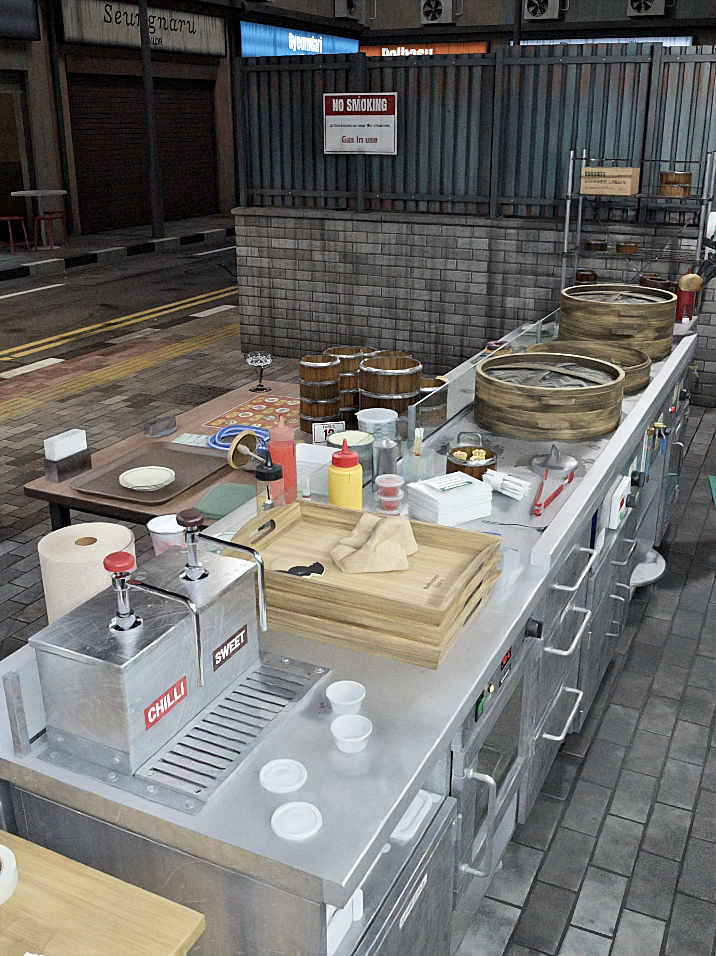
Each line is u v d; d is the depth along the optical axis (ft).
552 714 7.561
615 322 11.566
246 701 4.828
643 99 18.510
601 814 8.088
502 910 7.091
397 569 5.692
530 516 7.157
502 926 6.947
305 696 4.888
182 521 4.686
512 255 20.342
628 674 10.146
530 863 7.550
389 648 5.217
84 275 36.475
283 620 5.482
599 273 19.661
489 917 7.028
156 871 4.263
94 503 8.136
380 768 4.375
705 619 11.264
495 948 6.757
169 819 4.049
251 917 4.074
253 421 10.280
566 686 7.948
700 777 8.542
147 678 4.282
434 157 20.747
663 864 7.517
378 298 22.063
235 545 4.664
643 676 10.108
